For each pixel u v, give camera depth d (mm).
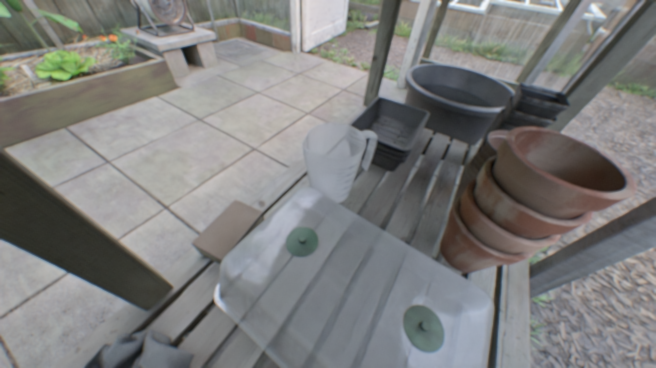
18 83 1027
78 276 238
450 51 2484
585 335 618
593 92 522
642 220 308
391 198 541
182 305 351
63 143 972
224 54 1855
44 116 981
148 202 800
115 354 284
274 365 310
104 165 904
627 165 1214
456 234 370
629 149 1331
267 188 531
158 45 1308
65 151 940
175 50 1412
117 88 1148
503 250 329
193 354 286
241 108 1291
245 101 1350
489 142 482
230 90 1429
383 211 512
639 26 438
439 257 444
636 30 442
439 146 710
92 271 248
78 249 227
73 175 856
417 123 685
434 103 903
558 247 814
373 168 612
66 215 207
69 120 1052
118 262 269
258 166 972
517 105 480
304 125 1223
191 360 284
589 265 381
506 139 286
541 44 1093
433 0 1298
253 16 2433
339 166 615
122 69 1140
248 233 415
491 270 434
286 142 1105
